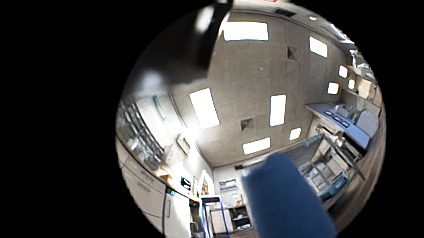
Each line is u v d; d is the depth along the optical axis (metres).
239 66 2.022
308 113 3.854
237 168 3.972
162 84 0.078
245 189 0.391
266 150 4.426
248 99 2.682
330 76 2.910
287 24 1.364
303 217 0.187
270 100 2.915
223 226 1.636
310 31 1.506
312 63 2.377
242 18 1.131
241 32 1.423
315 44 1.868
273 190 0.301
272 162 0.403
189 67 0.154
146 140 0.752
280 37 1.671
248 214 1.981
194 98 2.135
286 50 1.970
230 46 1.619
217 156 3.687
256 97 2.710
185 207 0.807
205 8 0.053
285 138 4.352
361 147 1.237
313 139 0.946
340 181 0.554
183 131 2.107
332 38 1.385
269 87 2.623
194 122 2.532
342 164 2.215
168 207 0.529
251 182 0.375
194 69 0.194
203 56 0.366
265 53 1.944
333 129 2.749
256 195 0.321
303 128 4.391
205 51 0.360
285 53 2.031
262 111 3.071
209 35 0.284
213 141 3.174
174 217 0.512
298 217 0.192
